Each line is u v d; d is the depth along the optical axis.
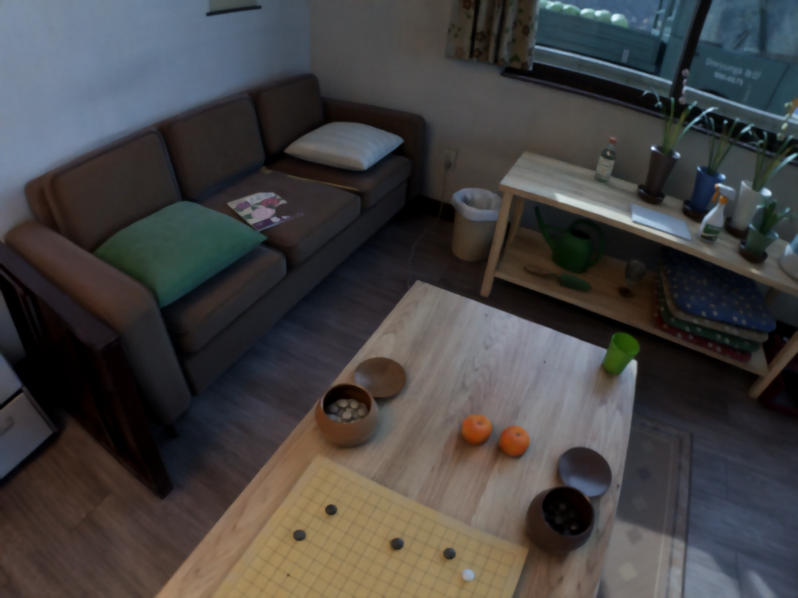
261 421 1.393
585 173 1.787
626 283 1.838
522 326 1.146
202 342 1.178
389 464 0.820
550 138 1.950
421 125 2.069
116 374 0.864
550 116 1.891
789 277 1.274
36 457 1.160
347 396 0.909
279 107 1.854
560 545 0.638
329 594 0.594
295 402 1.464
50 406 1.326
